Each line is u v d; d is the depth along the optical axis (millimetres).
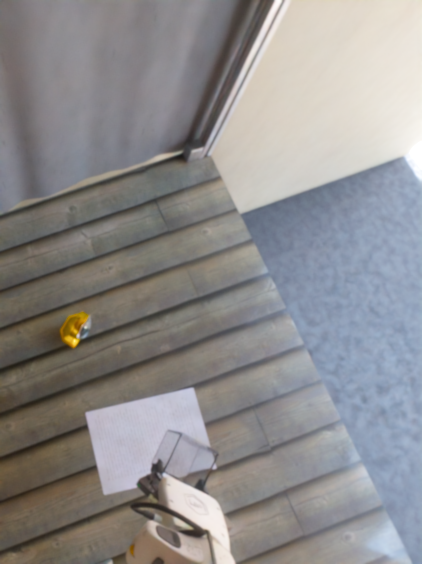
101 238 819
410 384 1503
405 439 1462
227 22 578
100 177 1014
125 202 835
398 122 1349
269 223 1652
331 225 1645
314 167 1461
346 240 1630
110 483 718
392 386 1503
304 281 1596
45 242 820
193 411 742
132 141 770
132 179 846
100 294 794
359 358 1527
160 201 834
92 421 742
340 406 1491
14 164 719
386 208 1656
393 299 1574
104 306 788
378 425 1474
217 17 567
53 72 554
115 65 587
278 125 1085
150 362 763
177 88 679
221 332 773
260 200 1587
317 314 1567
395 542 689
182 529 375
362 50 903
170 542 333
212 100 737
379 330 1549
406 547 1386
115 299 791
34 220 831
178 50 597
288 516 701
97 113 672
